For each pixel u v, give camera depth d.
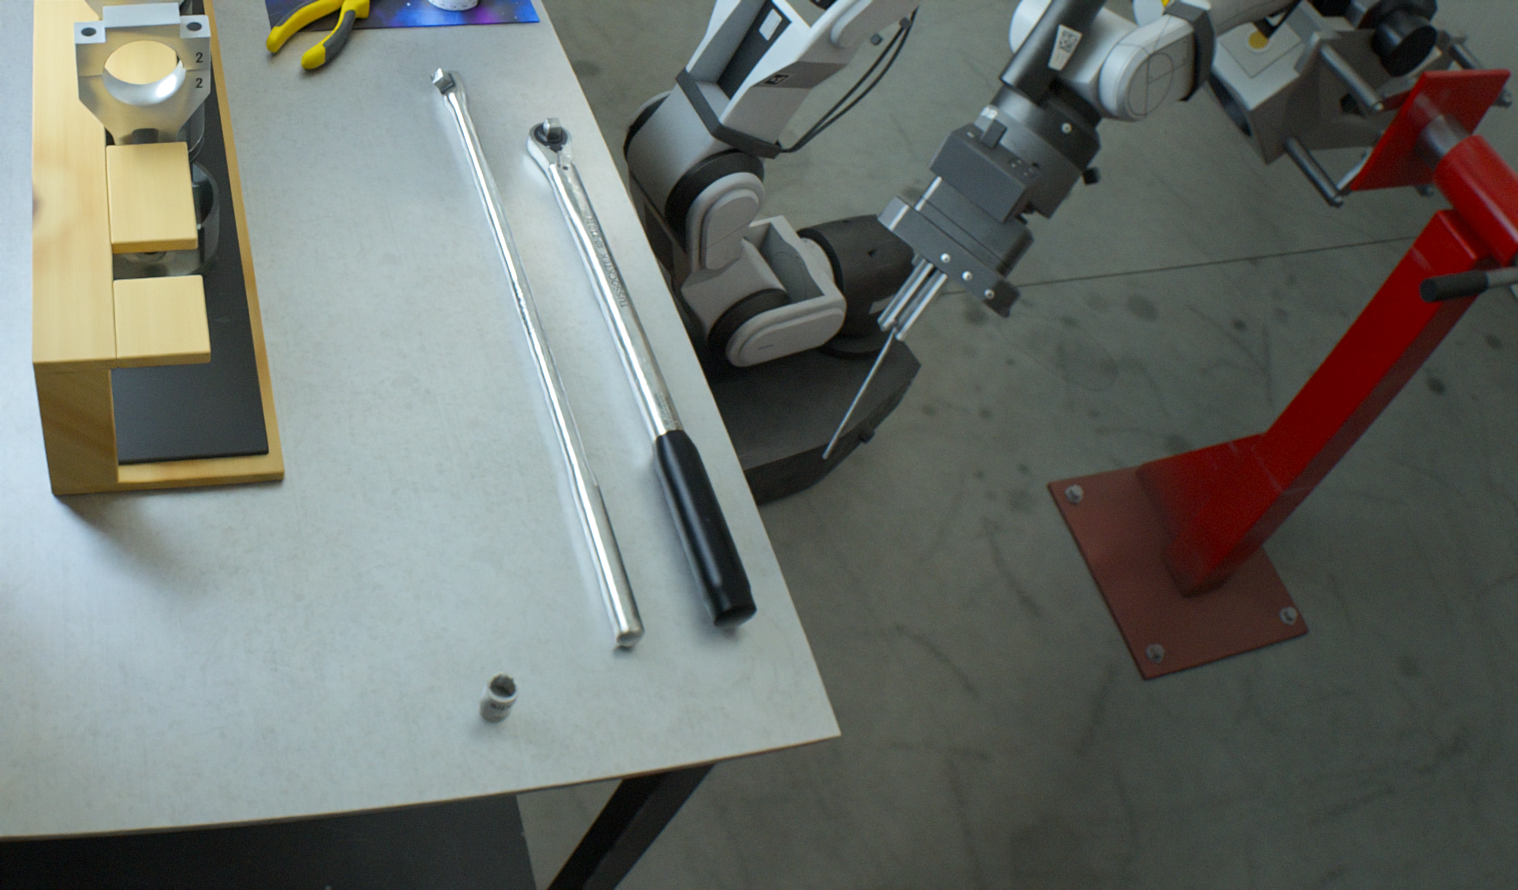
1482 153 1.274
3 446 0.994
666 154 1.661
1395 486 1.948
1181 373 2.168
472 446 0.995
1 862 1.410
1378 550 1.855
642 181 1.716
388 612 0.894
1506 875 1.402
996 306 0.888
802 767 1.684
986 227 0.894
